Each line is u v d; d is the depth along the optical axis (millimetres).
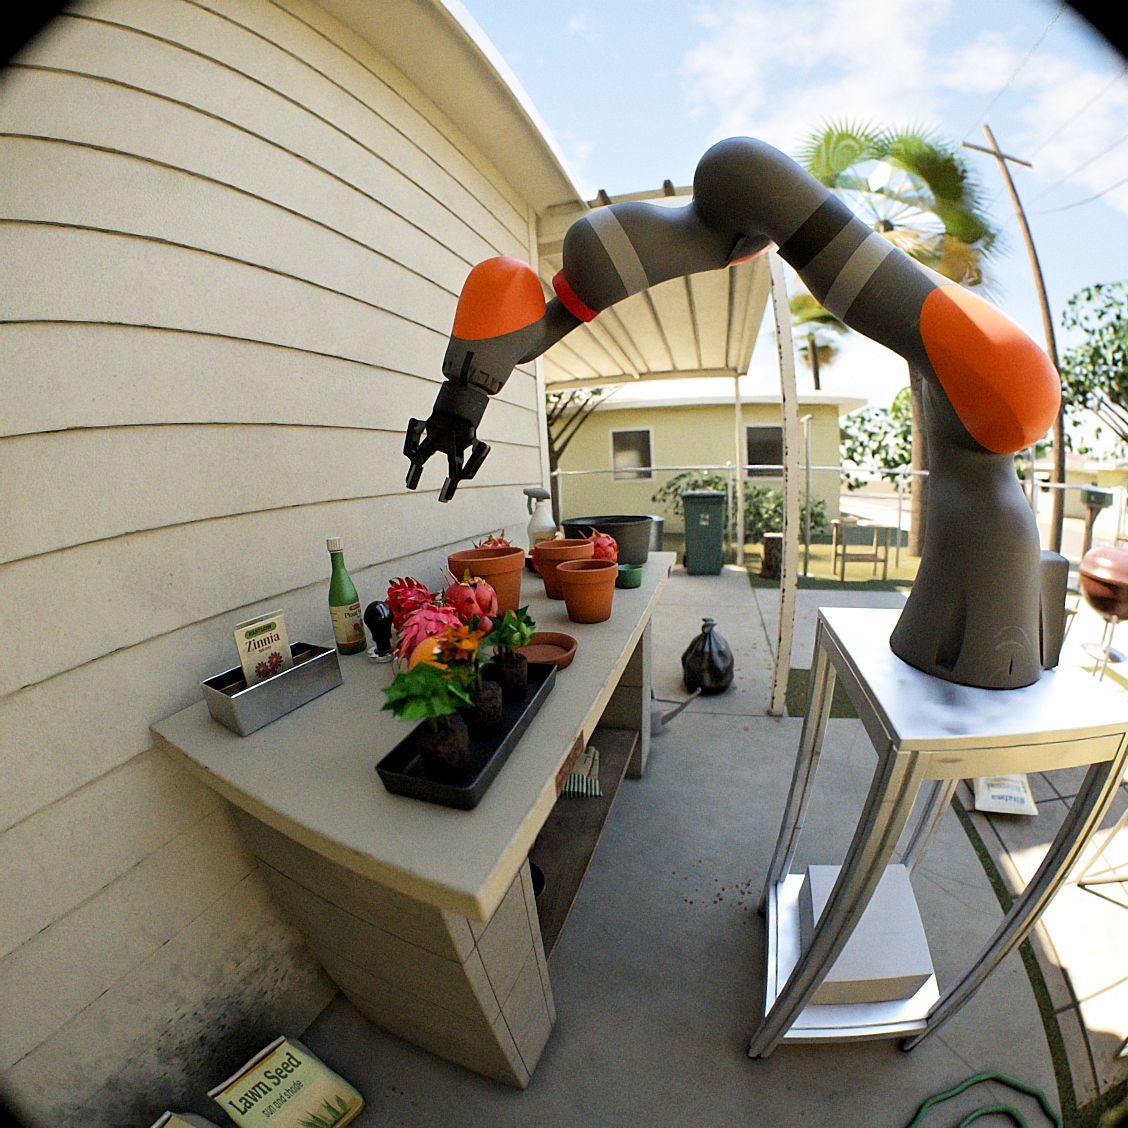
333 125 571
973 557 389
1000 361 287
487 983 415
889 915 585
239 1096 259
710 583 4360
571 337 3544
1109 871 482
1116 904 372
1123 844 517
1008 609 361
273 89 392
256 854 487
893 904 606
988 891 695
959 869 813
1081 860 589
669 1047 583
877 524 3919
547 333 633
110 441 381
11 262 147
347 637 695
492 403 1431
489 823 324
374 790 361
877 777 370
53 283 224
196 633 540
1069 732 255
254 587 644
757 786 1406
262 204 508
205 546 553
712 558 4662
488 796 358
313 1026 578
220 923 485
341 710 512
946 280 319
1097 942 327
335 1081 386
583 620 811
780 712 1842
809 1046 508
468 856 288
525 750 427
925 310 338
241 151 413
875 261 358
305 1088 342
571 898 818
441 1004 436
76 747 329
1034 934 490
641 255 474
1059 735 261
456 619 612
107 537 391
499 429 1481
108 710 387
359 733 459
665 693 2178
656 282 527
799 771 770
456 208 1080
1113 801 690
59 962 185
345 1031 587
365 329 839
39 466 283
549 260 2131
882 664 479
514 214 1462
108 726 383
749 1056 523
